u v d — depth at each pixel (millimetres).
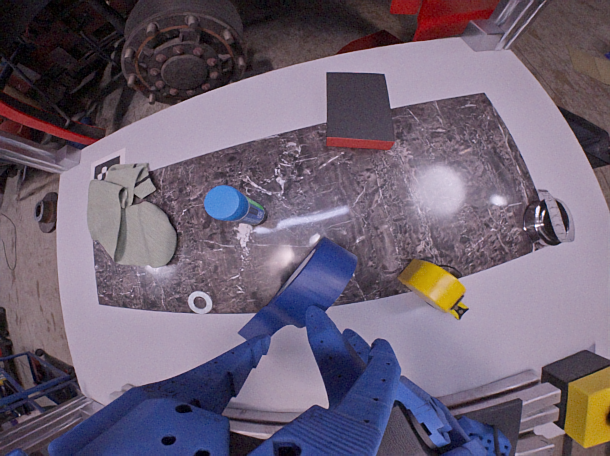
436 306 116
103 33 1285
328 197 204
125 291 268
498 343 95
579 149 82
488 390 77
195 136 282
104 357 260
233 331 206
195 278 235
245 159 247
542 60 457
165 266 253
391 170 184
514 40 114
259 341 87
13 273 1869
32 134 1253
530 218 104
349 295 174
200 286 231
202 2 516
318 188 209
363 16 993
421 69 186
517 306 97
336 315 174
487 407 59
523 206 115
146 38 458
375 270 171
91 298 292
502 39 120
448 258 144
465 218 144
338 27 1044
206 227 245
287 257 205
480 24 126
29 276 1680
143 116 1449
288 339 184
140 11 512
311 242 200
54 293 1452
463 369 103
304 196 213
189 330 223
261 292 206
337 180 204
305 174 217
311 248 199
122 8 824
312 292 122
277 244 212
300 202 213
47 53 950
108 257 293
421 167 172
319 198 207
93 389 255
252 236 223
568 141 90
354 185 196
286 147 232
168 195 275
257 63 1194
